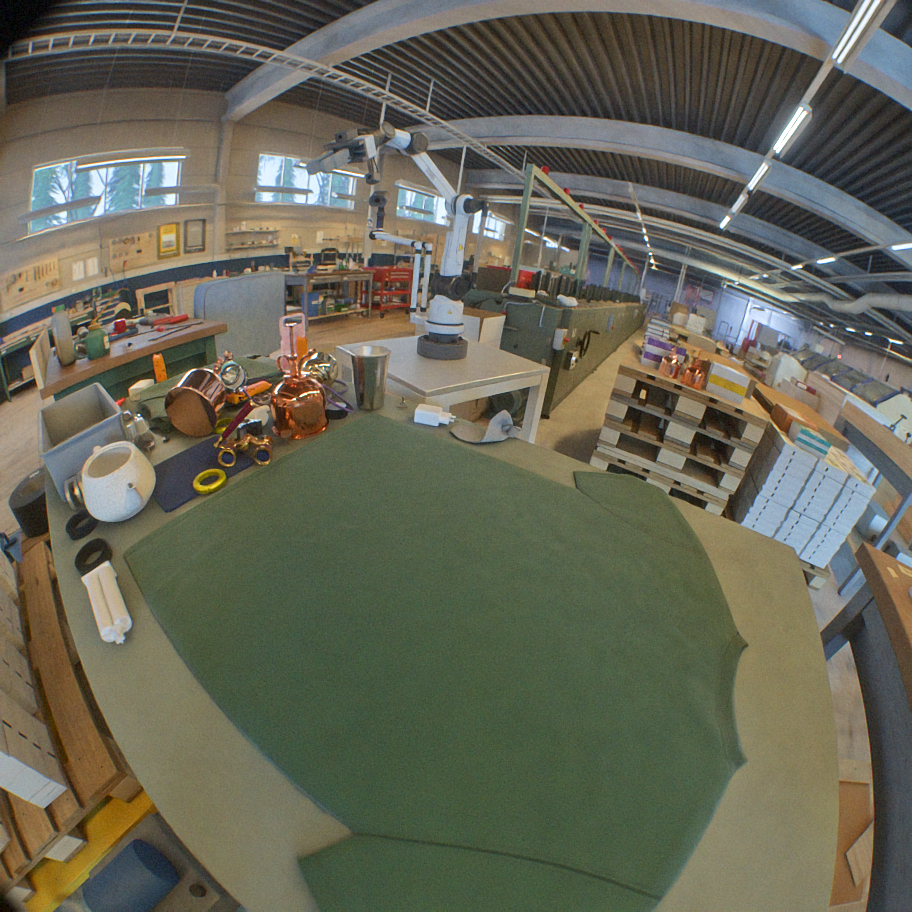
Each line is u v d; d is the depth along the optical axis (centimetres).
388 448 59.3
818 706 24.5
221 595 30.0
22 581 55.5
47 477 35.0
